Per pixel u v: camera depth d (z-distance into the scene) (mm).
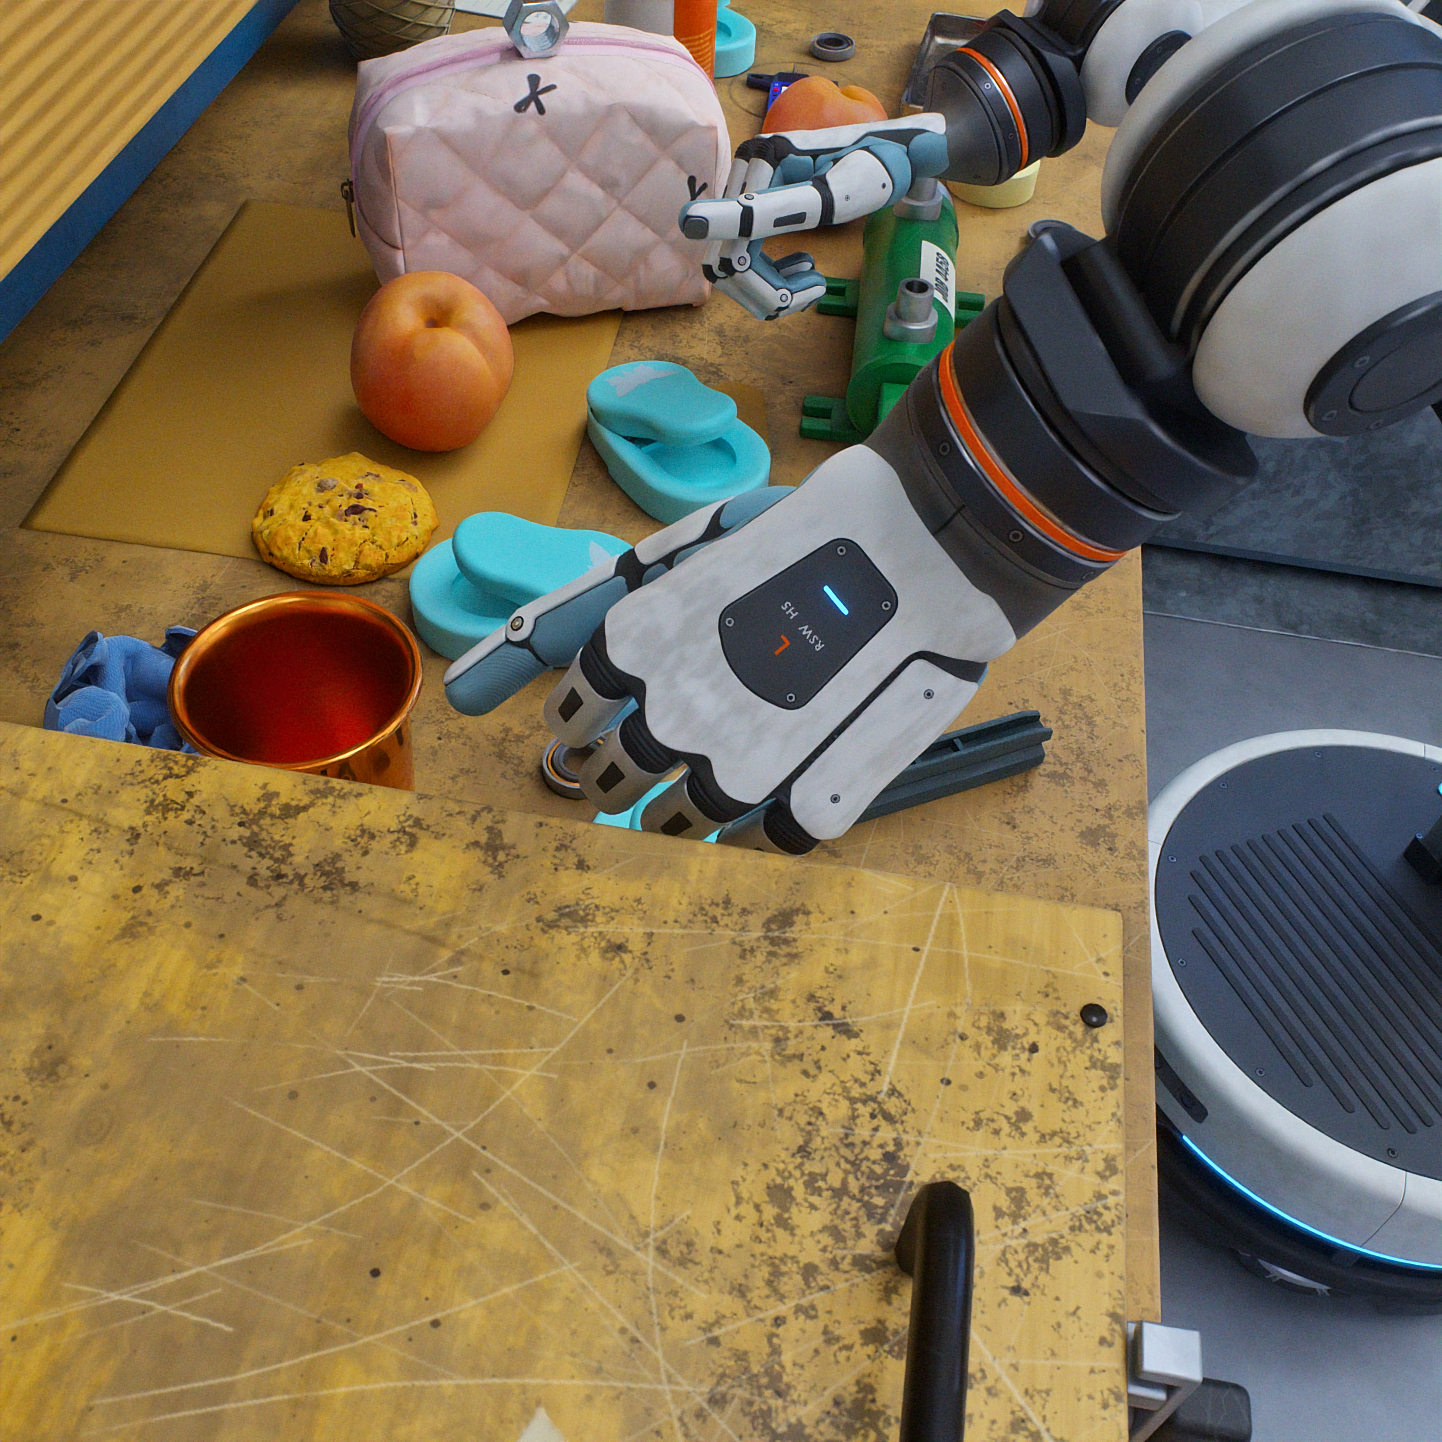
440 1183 283
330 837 335
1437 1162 1168
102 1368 257
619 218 744
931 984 317
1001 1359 266
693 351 781
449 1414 255
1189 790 1409
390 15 934
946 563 329
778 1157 290
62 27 401
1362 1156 1167
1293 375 261
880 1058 305
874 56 1025
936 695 338
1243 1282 1361
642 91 709
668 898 329
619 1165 287
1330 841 1376
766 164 624
